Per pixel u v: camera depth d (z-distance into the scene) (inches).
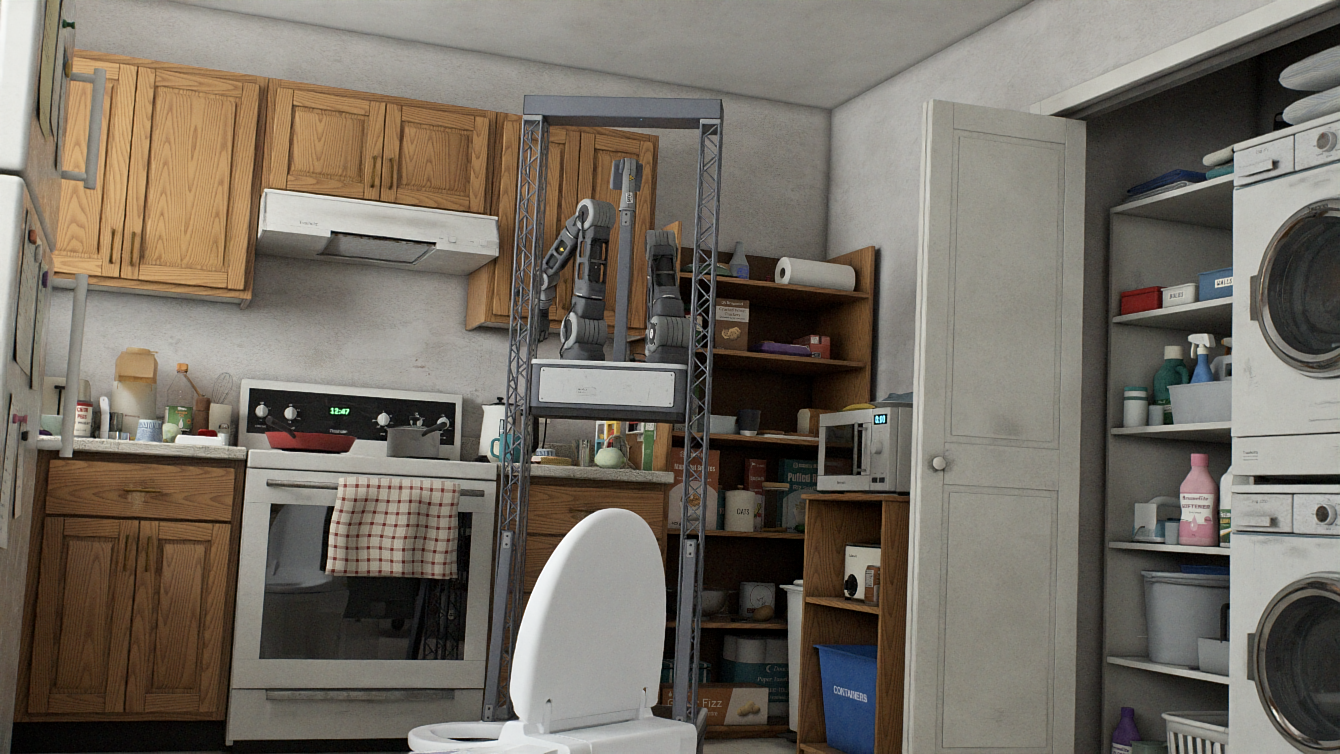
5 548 82.37
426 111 187.33
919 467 155.93
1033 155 163.00
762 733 193.54
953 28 184.77
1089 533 172.65
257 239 179.77
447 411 195.47
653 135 199.93
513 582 153.82
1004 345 159.88
